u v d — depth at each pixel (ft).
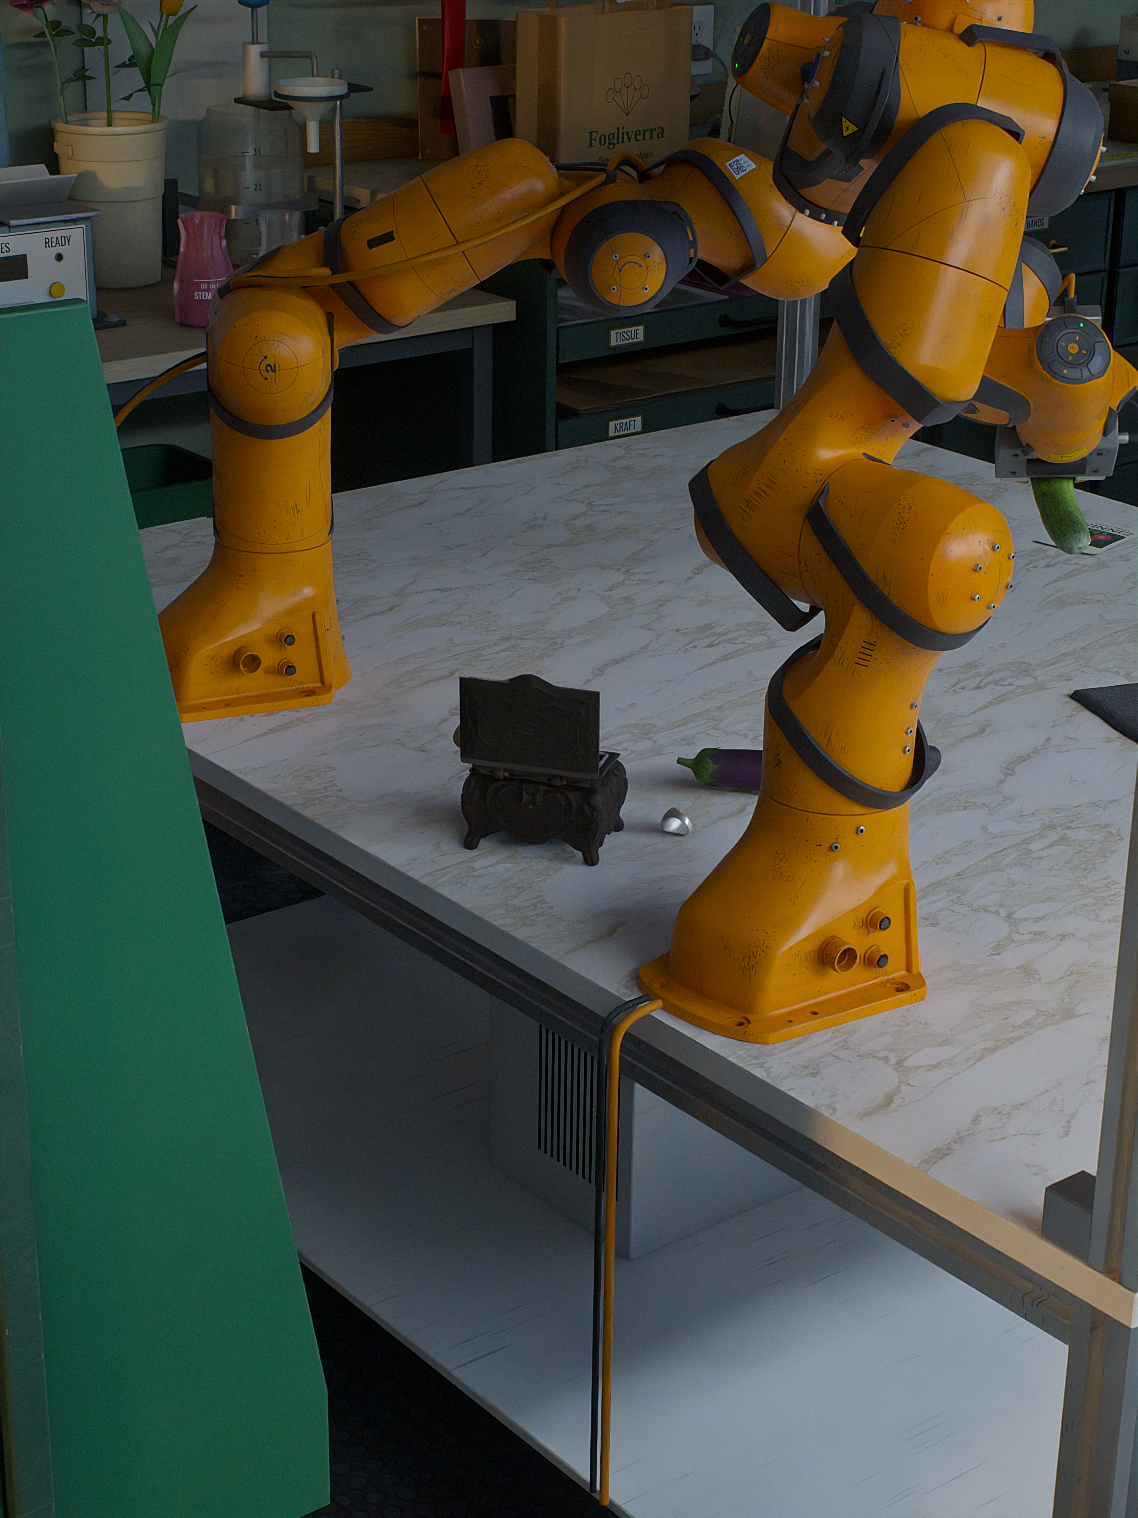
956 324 6.022
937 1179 5.651
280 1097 9.347
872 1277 8.340
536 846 7.247
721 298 13.688
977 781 7.729
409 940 7.194
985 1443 7.555
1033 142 6.271
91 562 3.682
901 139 6.078
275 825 7.637
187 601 8.217
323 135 14.400
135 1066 3.991
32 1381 3.972
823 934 6.282
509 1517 8.431
